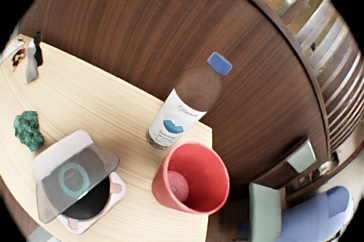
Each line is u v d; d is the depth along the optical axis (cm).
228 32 23.7
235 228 79.7
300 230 32.0
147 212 17.7
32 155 9.9
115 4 19.3
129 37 27.2
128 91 30.9
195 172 22.9
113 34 26.2
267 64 26.8
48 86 17.2
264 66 27.5
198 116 18.8
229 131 46.8
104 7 19.3
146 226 15.9
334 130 34.2
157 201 19.4
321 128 35.3
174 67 32.9
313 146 44.7
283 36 19.6
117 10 20.8
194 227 19.5
